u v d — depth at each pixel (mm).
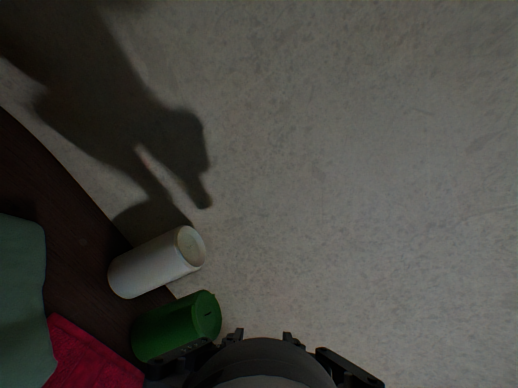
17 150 313
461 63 268
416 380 454
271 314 428
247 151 321
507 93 277
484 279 364
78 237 326
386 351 437
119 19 278
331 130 303
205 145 323
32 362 225
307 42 270
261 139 314
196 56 285
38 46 298
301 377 88
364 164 315
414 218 338
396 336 422
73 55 296
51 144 341
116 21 279
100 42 288
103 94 310
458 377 439
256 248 379
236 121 308
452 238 344
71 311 287
